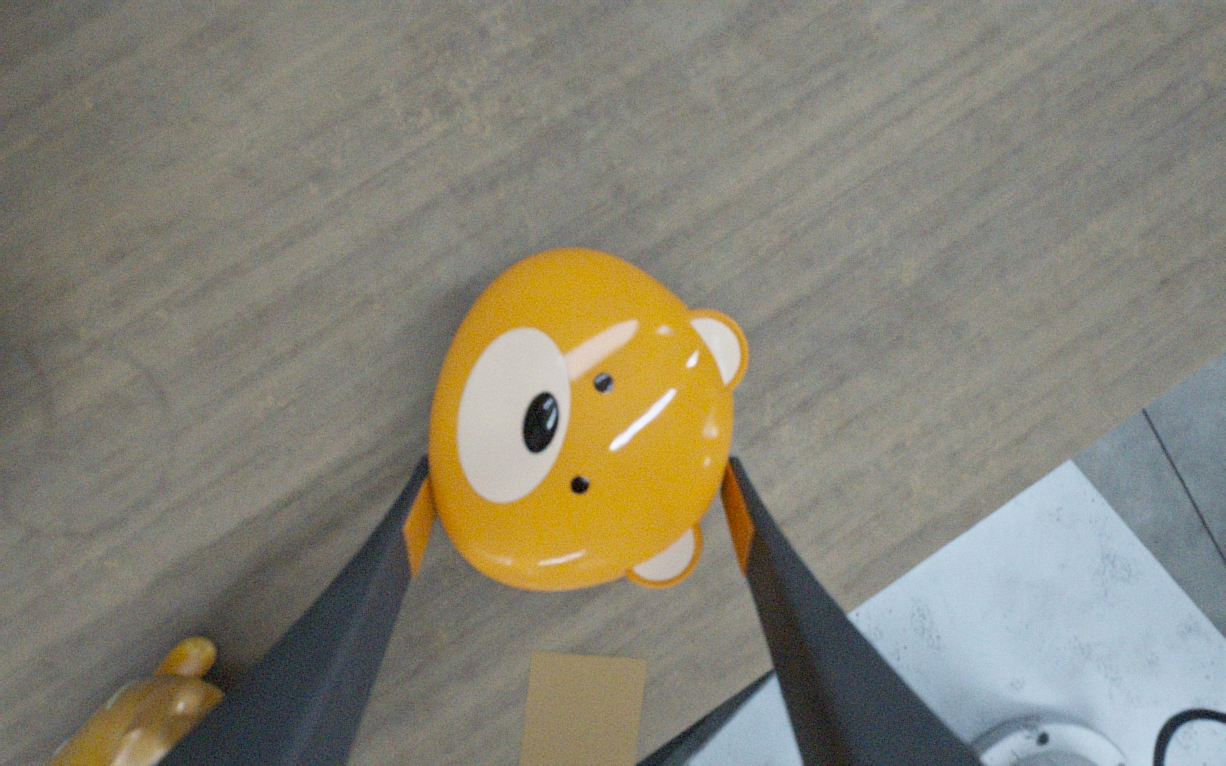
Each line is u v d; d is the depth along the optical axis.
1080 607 0.342
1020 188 0.248
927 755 0.098
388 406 0.228
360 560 0.137
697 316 0.163
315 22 0.217
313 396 0.225
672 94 0.231
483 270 0.228
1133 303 0.256
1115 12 0.247
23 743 0.222
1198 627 0.351
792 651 0.122
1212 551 1.251
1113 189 0.252
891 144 0.241
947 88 0.242
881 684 0.110
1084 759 0.332
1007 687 0.341
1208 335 0.261
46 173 0.211
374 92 0.220
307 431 0.225
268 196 0.219
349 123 0.220
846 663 0.114
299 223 0.220
